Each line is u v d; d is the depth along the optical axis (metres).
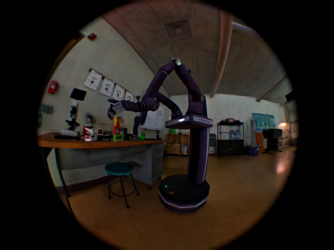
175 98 3.849
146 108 0.419
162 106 3.094
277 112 1.387
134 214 0.394
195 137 0.860
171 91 3.513
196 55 1.395
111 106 0.290
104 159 0.804
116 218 0.265
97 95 0.759
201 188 0.620
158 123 2.732
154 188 0.941
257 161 1.161
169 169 1.738
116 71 0.977
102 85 0.791
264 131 1.604
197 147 0.814
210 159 2.402
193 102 0.638
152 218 0.387
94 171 0.666
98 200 0.376
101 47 0.480
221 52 0.845
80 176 0.430
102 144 0.343
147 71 1.922
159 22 0.527
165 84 2.962
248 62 0.854
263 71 0.704
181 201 0.462
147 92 0.456
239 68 1.263
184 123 0.608
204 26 0.492
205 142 0.745
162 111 3.063
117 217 0.282
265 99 1.860
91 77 0.575
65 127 0.348
